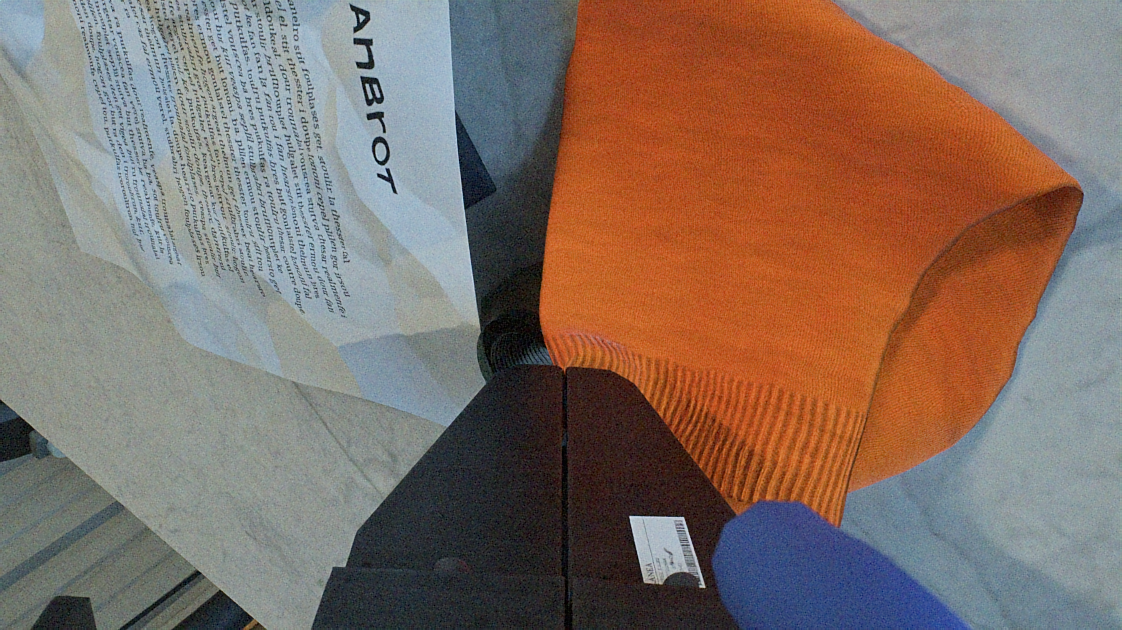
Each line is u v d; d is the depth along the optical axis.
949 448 0.189
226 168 0.258
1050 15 0.142
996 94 0.152
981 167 0.146
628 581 0.124
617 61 0.190
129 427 0.479
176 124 0.268
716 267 0.195
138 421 0.467
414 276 0.230
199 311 0.310
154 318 0.396
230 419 0.398
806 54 0.155
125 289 0.400
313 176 0.235
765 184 0.181
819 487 0.179
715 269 0.195
